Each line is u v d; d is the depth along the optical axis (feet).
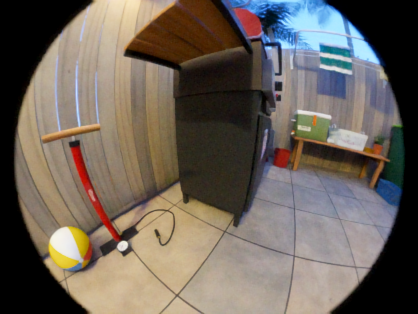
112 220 1.908
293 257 1.265
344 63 1.803
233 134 1.549
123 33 1.166
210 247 1.623
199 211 2.427
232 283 1.059
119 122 1.761
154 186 2.768
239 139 1.524
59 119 0.877
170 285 0.999
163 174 2.962
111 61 1.260
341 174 3.738
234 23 0.586
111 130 1.666
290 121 4.888
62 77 0.722
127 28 1.166
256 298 0.823
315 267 0.983
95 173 1.527
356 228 1.267
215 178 1.935
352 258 0.793
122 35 1.173
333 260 0.949
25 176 0.487
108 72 1.301
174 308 0.720
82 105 1.134
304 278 0.896
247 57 1.090
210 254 1.504
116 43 1.171
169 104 2.649
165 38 0.832
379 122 2.141
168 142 2.907
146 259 1.300
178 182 3.623
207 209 2.493
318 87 3.614
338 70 2.024
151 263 1.256
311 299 0.585
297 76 3.985
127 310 0.548
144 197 2.536
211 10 0.501
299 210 2.244
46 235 0.655
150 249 1.478
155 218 2.139
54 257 0.474
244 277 1.124
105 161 1.669
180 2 0.404
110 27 0.928
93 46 0.895
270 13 4.999
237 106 1.401
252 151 1.475
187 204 2.627
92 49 0.908
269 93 1.264
